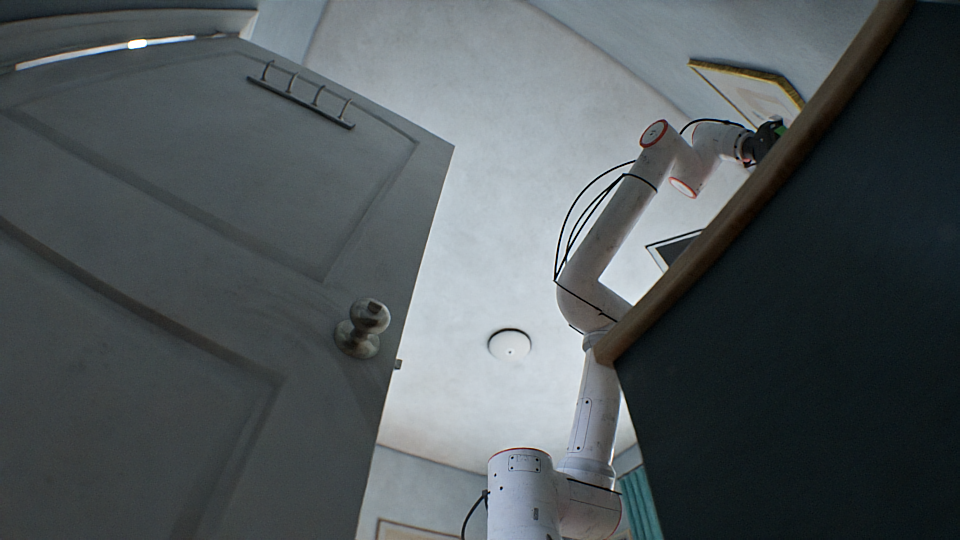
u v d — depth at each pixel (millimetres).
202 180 553
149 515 229
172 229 449
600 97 2044
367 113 1244
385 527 3424
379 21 1810
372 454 400
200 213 508
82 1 488
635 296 2873
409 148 1201
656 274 2751
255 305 453
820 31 382
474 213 2497
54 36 461
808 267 238
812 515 163
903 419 140
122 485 230
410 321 3044
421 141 1281
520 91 2042
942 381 126
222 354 385
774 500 190
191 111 670
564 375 3398
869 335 177
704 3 581
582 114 2107
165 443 279
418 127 1390
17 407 202
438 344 3186
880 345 168
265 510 293
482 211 2488
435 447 4148
